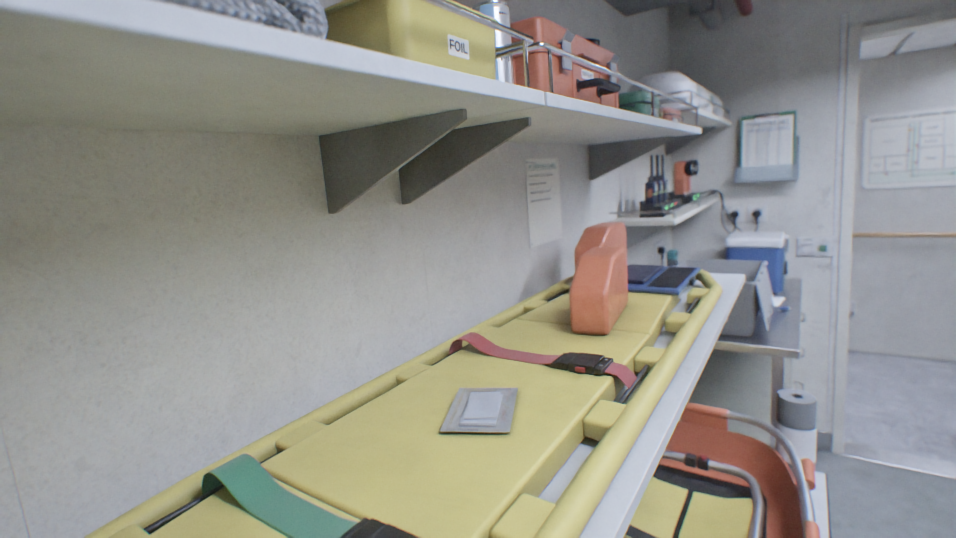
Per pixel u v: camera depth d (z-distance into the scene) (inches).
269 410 26.44
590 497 18.02
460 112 22.73
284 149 26.84
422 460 20.77
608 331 34.18
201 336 23.35
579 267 36.31
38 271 18.32
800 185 91.44
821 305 92.89
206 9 12.01
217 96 15.60
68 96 13.97
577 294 34.54
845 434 101.30
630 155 61.38
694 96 66.91
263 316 26.02
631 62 79.21
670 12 98.72
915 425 102.49
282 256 26.89
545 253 54.33
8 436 17.72
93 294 19.75
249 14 12.80
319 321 29.05
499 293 46.26
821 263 91.72
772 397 62.49
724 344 64.29
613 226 51.48
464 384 28.16
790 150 89.56
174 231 22.24
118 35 9.37
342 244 30.37
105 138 19.97
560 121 31.77
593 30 64.93
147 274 21.37
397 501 18.21
